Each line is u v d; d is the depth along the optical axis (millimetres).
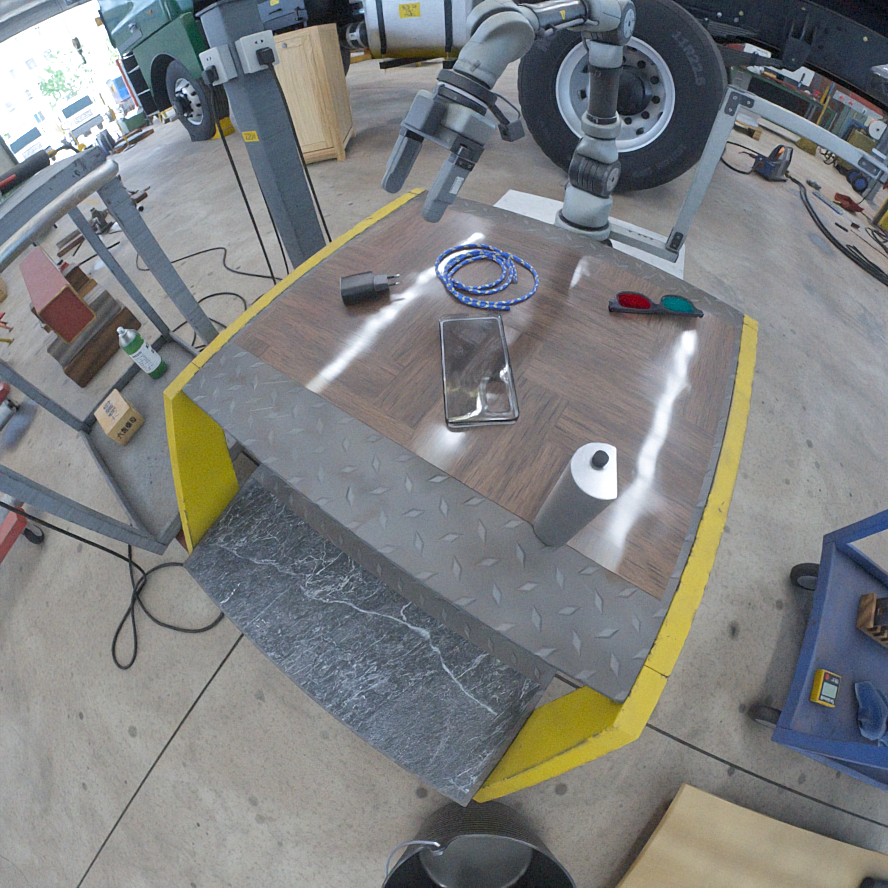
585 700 333
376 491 351
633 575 306
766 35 770
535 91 1284
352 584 551
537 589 307
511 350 422
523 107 1395
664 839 440
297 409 397
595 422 376
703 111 961
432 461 362
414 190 627
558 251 514
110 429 732
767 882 338
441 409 388
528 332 435
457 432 376
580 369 408
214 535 589
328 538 585
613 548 318
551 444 366
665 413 379
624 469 352
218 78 469
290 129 678
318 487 355
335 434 381
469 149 321
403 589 547
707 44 725
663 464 352
